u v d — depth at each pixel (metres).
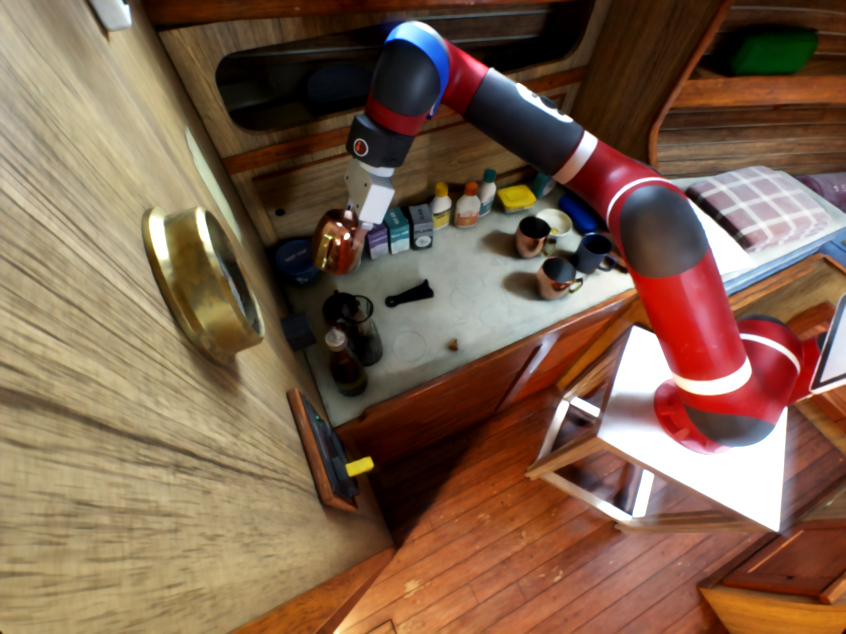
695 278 0.514
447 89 0.615
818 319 1.531
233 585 0.151
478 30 1.046
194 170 0.436
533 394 1.664
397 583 1.376
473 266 1.074
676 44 0.791
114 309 0.146
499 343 0.946
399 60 0.477
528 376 1.297
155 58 0.478
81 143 0.175
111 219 0.174
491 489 1.548
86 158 0.174
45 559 0.079
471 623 1.319
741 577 1.258
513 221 1.170
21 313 0.100
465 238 1.129
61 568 0.082
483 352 0.933
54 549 0.082
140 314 0.165
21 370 0.093
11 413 0.085
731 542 1.463
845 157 1.529
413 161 1.006
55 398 0.100
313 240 0.667
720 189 1.282
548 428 1.567
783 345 0.663
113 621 0.089
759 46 1.034
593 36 0.935
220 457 0.188
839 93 1.089
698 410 0.628
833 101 1.111
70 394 0.106
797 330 1.614
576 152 0.611
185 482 0.147
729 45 1.156
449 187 1.163
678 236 0.497
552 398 1.756
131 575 0.101
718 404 0.595
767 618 1.132
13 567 0.071
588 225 1.119
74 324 0.119
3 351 0.090
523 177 1.258
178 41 0.596
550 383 1.627
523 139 0.618
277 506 0.246
